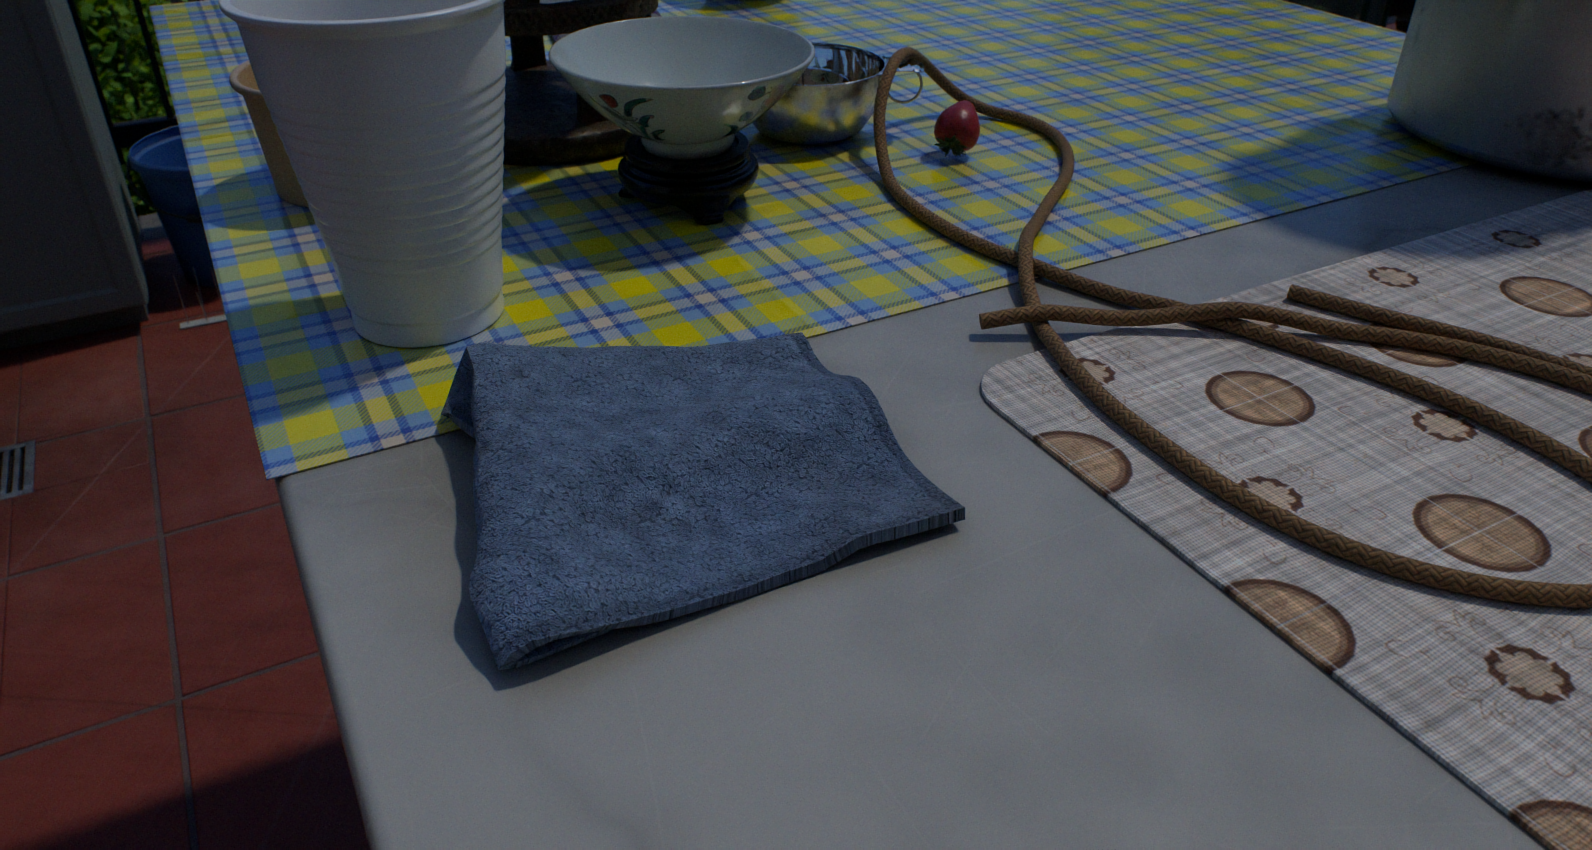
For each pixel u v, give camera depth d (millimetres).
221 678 1315
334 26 347
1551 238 519
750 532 332
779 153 608
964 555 330
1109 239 516
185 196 2031
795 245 509
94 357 1933
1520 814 254
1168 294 472
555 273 483
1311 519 343
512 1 556
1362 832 252
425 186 390
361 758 268
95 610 1409
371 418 388
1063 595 316
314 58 356
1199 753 270
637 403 374
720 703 282
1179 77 731
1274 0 912
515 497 316
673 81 558
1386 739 274
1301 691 287
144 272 2071
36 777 1196
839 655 296
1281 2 906
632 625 299
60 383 1862
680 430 354
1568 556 329
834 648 298
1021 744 272
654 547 320
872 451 363
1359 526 340
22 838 1134
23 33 1718
